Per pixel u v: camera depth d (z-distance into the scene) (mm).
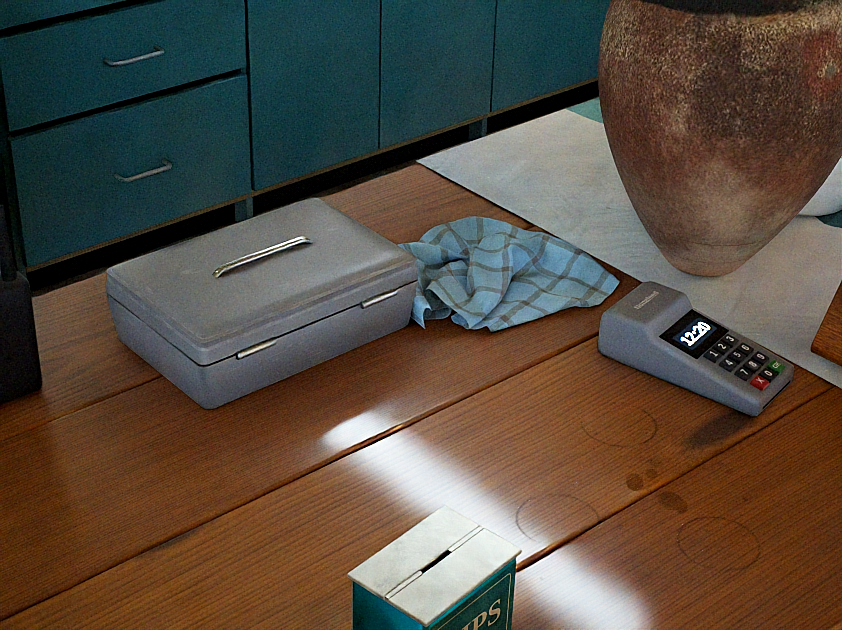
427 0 3583
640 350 1374
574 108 1906
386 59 3575
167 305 1311
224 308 1306
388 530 1183
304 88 3442
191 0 3134
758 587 1137
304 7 3341
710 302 1498
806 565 1160
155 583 1122
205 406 1310
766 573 1151
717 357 1350
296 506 1205
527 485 1237
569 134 1837
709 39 1328
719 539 1184
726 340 1373
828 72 1343
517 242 1532
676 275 1543
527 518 1200
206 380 1289
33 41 2928
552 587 1130
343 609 1104
